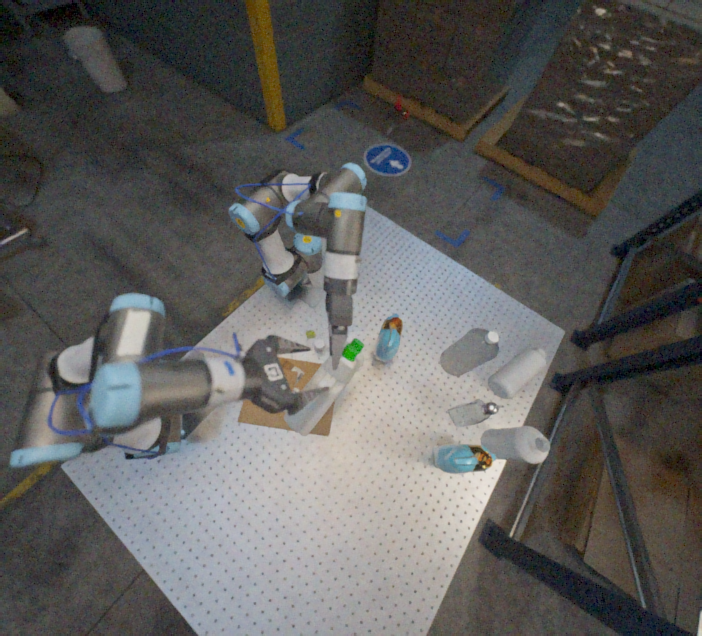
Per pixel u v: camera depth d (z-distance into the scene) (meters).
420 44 2.392
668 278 1.789
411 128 2.747
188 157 2.342
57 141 2.304
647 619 0.696
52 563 1.225
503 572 1.332
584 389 1.749
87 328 1.672
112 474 0.756
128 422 0.277
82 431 0.326
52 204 2.033
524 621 1.263
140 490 0.746
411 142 2.655
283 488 0.773
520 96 3.153
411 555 0.732
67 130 2.367
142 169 2.245
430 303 1.058
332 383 0.554
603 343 1.898
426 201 2.339
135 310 0.380
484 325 1.036
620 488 1.001
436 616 1.248
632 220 2.434
